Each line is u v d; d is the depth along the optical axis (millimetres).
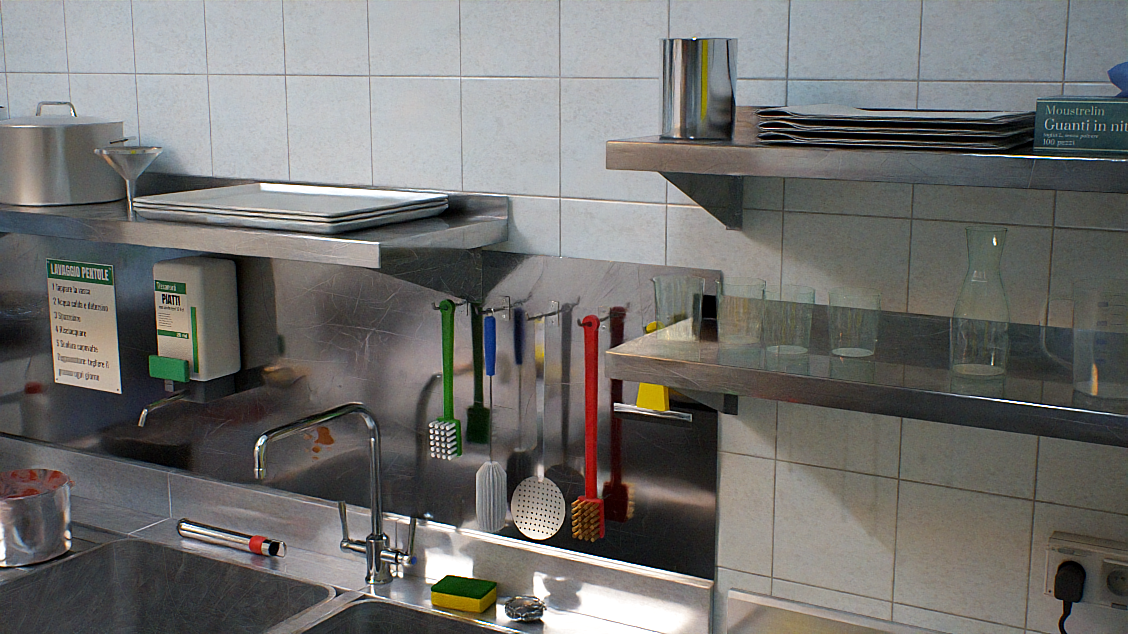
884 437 2068
